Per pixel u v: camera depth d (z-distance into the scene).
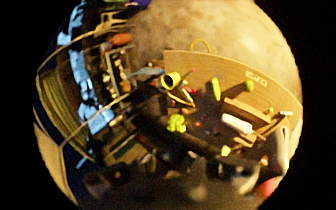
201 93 0.502
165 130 2.865
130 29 1.448
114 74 3.365
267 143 0.246
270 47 0.271
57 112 0.967
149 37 1.344
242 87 0.317
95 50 4.184
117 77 3.276
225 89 0.390
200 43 0.939
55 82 0.891
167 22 0.970
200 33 0.842
